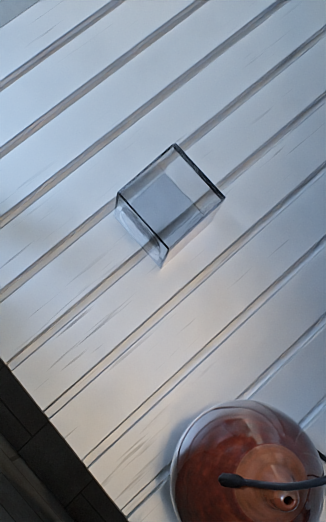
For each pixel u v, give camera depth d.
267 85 0.771
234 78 0.769
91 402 0.668
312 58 0.786
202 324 0.698
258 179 0.743
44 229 0.704
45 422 1.400
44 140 0.727
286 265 0.723
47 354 0.674
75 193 0.716
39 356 0.673
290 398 0.690
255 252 0.723
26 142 0.724
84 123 0.736
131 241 0.711
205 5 0.787
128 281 0.700
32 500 1.066
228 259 0.718
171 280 0.706
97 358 0.678
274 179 0.745
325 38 0.794
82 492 1.375
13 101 0.733
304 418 0.699
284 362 0.710
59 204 0.712
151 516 0.649
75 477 1.381
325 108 0.773
